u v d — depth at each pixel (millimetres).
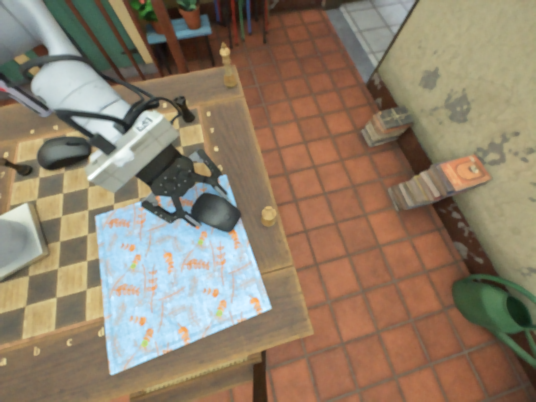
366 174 1236
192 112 448
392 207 1169
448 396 888
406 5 1782
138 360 304
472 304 921
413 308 999
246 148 427
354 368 916
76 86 207
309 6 1753
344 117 1375
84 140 415
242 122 449
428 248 1095
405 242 1104
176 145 428
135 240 361
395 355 934
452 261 1075
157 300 330
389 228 1129
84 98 213
